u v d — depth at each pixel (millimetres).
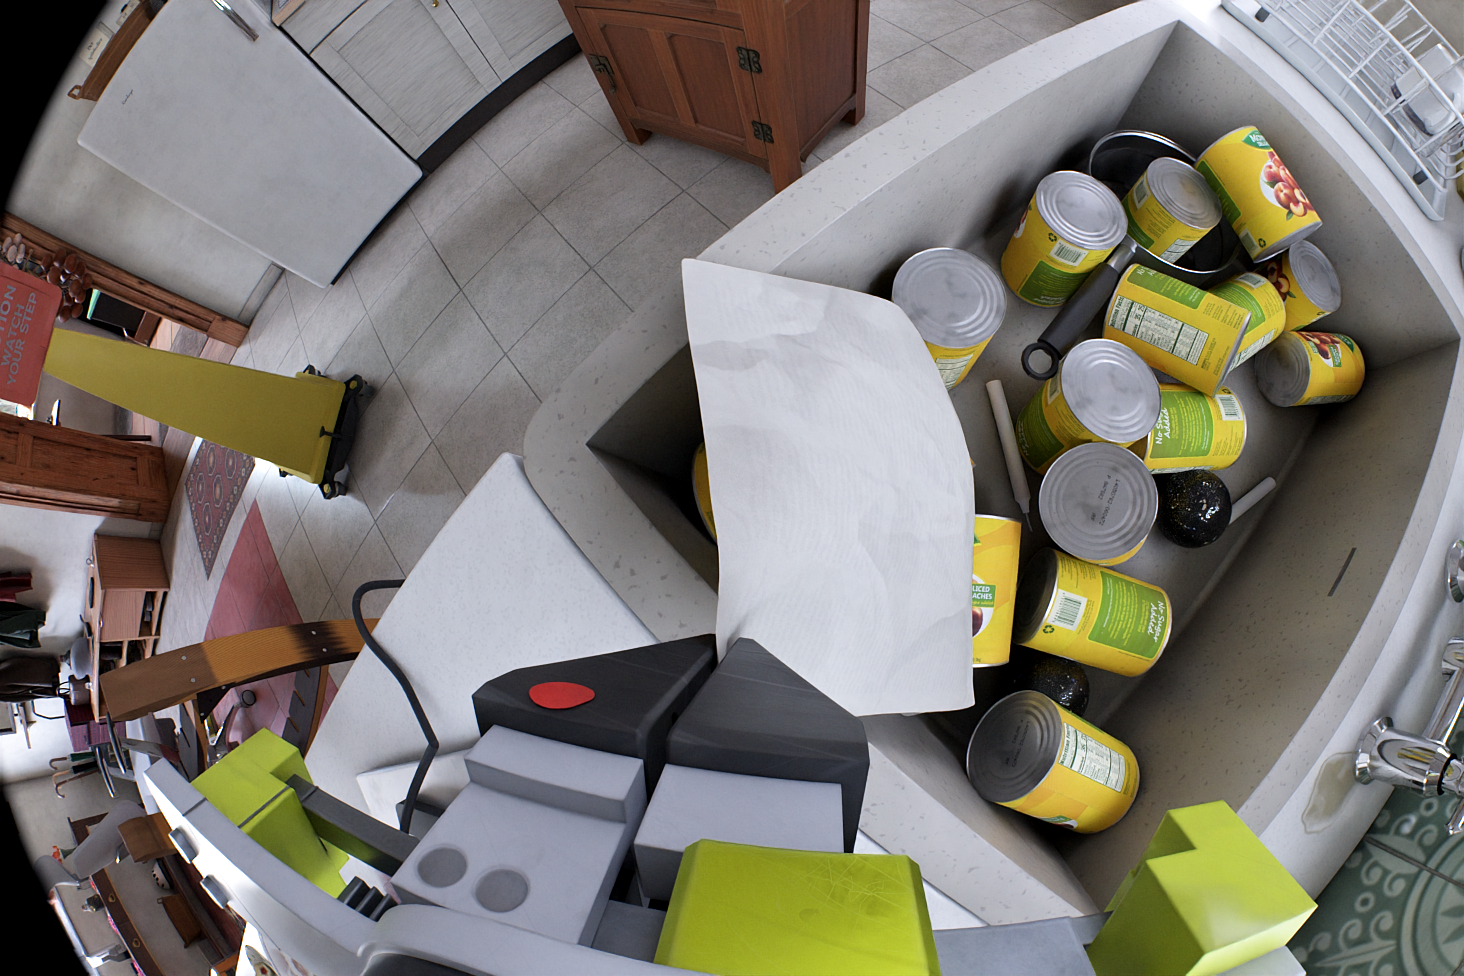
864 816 209
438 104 971
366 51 625
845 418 181
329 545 1063
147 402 380
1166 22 269
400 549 1076
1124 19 265
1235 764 242
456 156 1198
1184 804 251
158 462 984
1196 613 397
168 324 1093
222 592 1011
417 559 1076
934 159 251
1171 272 356
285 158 632
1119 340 363
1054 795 260
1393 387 326
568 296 1156
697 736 58
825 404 176
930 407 236
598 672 74
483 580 216
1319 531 321
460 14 765
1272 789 214
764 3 603
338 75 605
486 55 957
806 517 142
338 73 601
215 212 516
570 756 54
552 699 58
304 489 1074
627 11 685
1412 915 134
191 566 1003
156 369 390
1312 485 366
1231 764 245
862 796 60
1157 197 327
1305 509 355
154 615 899
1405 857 172
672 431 286
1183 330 318
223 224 564
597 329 1150
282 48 384
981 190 336
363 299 1140
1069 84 272
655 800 50
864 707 198
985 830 225
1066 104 299
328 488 988
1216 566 407
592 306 1155
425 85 879
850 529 162
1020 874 207
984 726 320
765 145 1016
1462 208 284
